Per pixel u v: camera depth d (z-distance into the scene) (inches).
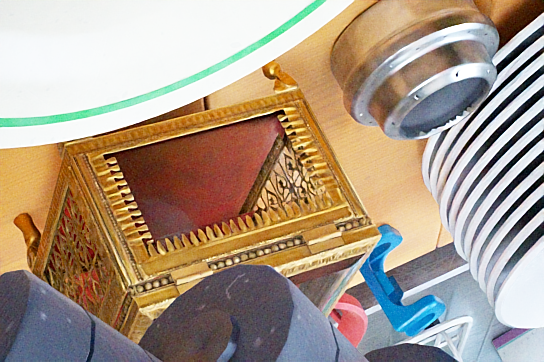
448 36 21.95
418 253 34.38
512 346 45.22
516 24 25.48
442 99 23.69
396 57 21.83
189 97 17.83
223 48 17.36
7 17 15.44
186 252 19.45
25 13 15.54
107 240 19.26
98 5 16.05
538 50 23.82
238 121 20.94
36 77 16.17
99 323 2.70
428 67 21.89
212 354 3.02
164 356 3.12
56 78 16.36
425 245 34.09
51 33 16.09
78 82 16.59
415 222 32.32
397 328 30.67
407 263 36.76
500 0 24.33
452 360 3.51
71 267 21.16
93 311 20.73
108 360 2.60
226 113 20.95
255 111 21.12
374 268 32.25
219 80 17.84
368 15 22.21
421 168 27.29
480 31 22.32
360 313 28.06
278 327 2.97
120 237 19.30
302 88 23.84
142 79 17.13
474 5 22.76
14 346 2.47
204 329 3.10
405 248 33.61
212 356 3.01
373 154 27.72
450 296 38.94
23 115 16.51
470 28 22.08
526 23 25.63
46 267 22.35
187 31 16.95
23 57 15.95
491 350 46.78
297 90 21.56
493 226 25.06
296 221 20.23
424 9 22.03
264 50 17.73
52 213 21.22
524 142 23.93
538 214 23.80
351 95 22.50
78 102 16.87
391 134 22.88
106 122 17.44
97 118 17.29
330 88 24.32
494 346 45.49
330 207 20.51
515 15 25.13
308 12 17.43
